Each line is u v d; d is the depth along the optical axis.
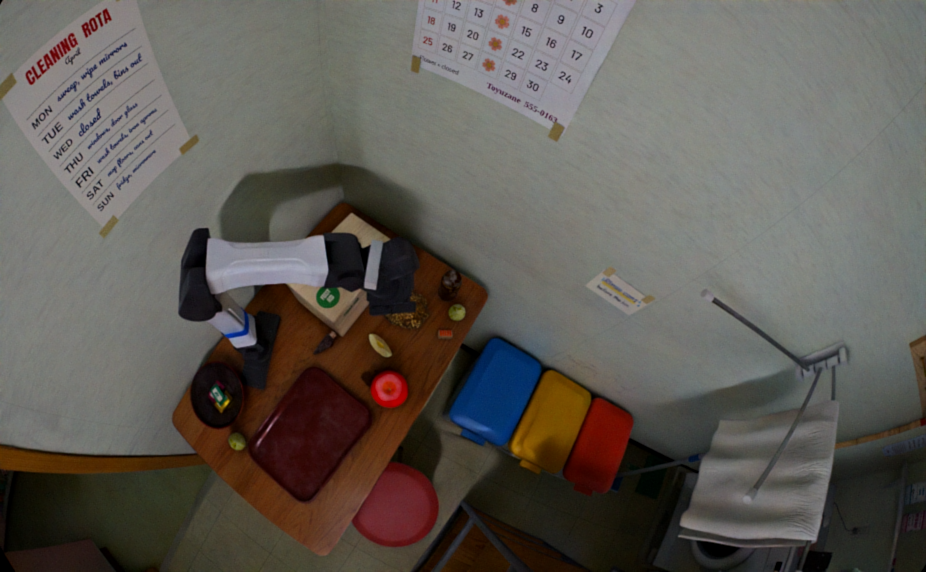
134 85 0.209
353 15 0.432
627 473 1.190
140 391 0.431
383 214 0.936
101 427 0.310
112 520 0.572
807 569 0.344
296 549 0.918
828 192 0.240
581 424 1.049
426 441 1.294
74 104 0.132
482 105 0.490
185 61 0.266
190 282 0.297
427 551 1.037
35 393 0.143
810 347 0.416
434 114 0.553
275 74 0.449
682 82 0.295
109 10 0.105
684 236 0.467
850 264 0.262
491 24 0.363
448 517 1.150
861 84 0.118
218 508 0.889
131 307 0.366
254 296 0.776
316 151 0.715
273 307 0.740
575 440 1.043
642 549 1.156
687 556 0.920
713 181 0.366
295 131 0.602
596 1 0.272
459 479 1.243
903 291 0.182
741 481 0.409
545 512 1.229
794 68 0.180
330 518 0.550
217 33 0.284
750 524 0.307
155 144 0.297
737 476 0.430
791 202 0.296
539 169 0.538
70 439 0.217
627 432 1.060
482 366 1.074
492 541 0.722
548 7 0.308
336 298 0.674
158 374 0.484
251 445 0.565
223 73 0.345
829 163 0.216
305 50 0.473
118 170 0.250
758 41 0.191
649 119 0.362
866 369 0.314
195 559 0.705
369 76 0.541
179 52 0.247
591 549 1.157
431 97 0.523
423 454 1.264
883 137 0.126
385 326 0.792
